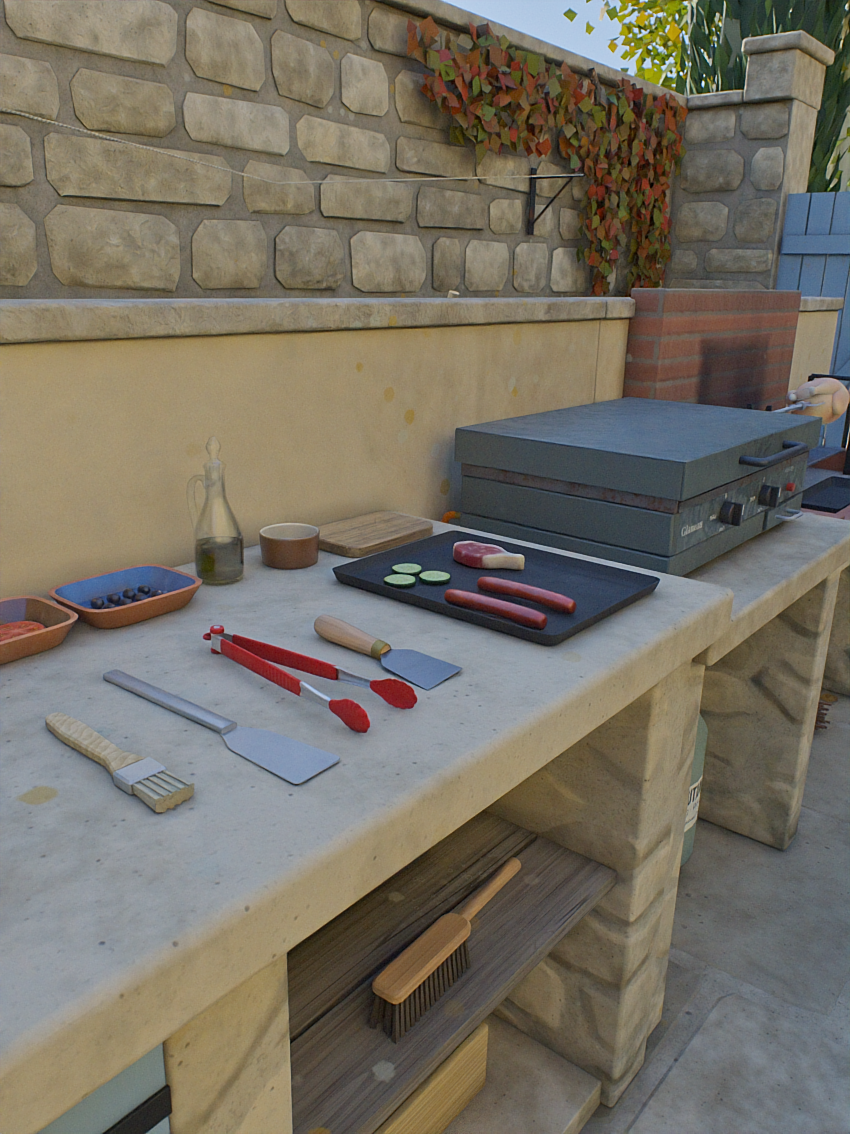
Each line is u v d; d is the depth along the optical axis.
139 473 1.215
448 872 1.321
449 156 3.530
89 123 2.404
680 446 1.484
